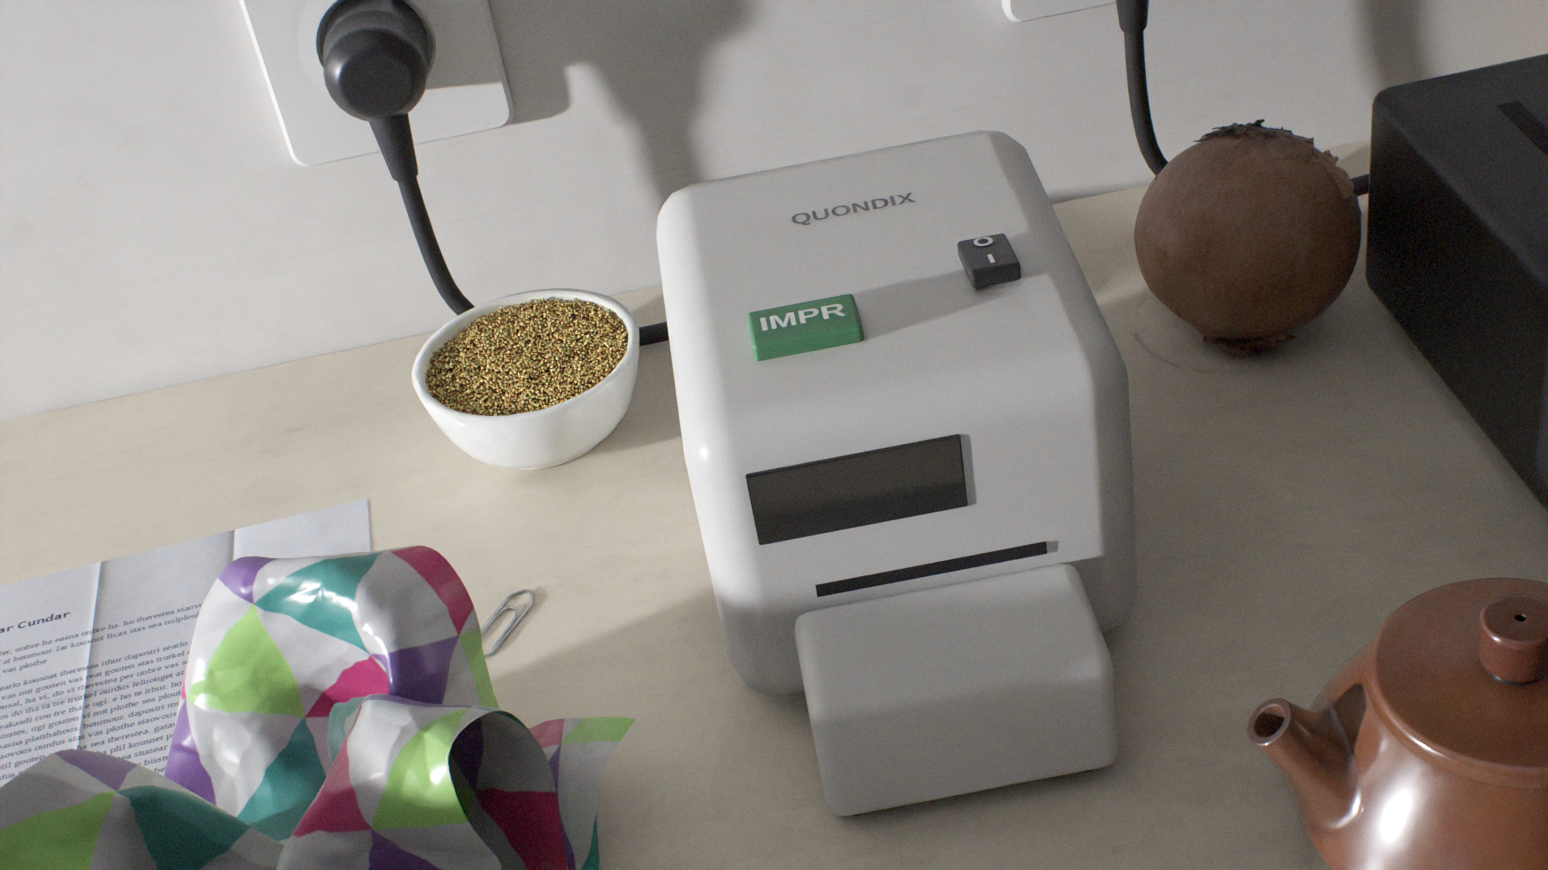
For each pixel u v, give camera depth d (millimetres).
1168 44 748
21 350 747
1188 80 758
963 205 578
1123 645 575
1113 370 514
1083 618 520
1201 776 531
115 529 692
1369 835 469
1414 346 669
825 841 531
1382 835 466
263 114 708
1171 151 775
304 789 564
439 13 688
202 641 563
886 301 543
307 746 567
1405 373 658
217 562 668
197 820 512
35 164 705
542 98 721
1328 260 643
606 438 693
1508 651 456
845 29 724
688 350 544
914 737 512
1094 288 725
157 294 743
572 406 653
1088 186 779
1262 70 761
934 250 561
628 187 747
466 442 666
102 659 635
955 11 726
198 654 565
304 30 684
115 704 617
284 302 753
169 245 732
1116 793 530
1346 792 473
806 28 721
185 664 628
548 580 636
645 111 730
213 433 731
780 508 519
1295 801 487
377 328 766
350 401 735
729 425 511
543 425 654
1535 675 459
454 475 689
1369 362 666
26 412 763
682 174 748
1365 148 776
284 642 558
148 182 716
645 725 577
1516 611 462
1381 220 654
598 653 604
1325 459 629
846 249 568
